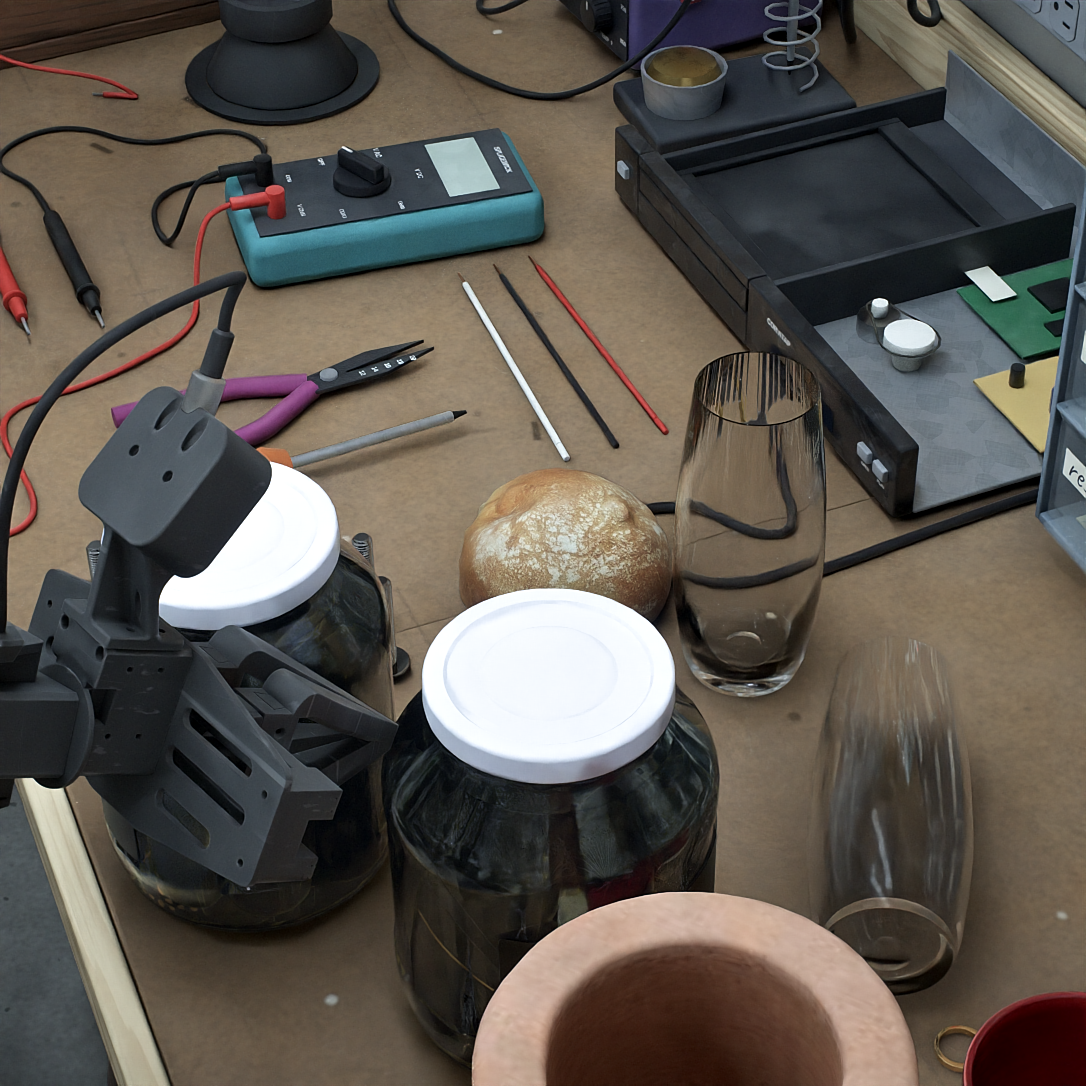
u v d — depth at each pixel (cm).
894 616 117.1
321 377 131.0
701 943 64.4
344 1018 98.9
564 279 139.5
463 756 86.3
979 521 122.4
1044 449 124.3
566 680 88.0
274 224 137.9
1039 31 145.0
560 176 148.1
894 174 141.8
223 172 139.8
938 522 121.5
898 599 118.0
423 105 154.8
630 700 87.2
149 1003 99.7
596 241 142.5
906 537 120.7
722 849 105.7
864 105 154.0
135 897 104.1
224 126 153.2
